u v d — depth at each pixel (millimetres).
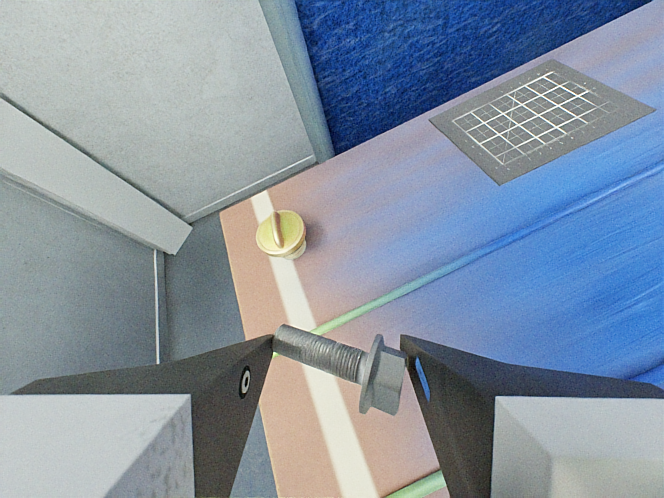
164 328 1116
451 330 209
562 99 290
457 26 867
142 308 1067
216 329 1076
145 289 1129
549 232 228
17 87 750
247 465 831
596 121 267
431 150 301
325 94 874
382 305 231
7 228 751
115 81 821
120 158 1010
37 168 825
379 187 293
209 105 981
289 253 241
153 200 1215
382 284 240
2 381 602
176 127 998
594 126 265
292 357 96
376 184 296
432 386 70
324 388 210
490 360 66
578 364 182
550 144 266
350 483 180
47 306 754
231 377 60
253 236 301
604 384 50
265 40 886
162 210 1213
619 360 178
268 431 205
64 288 819
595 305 196
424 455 178
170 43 799
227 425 58
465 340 204
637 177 226
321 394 209
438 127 312
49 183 856
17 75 732
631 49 304
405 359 82
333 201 298
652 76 280
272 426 206
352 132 1051
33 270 763
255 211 318
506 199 251
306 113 934
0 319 647
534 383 50
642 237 210
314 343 94
